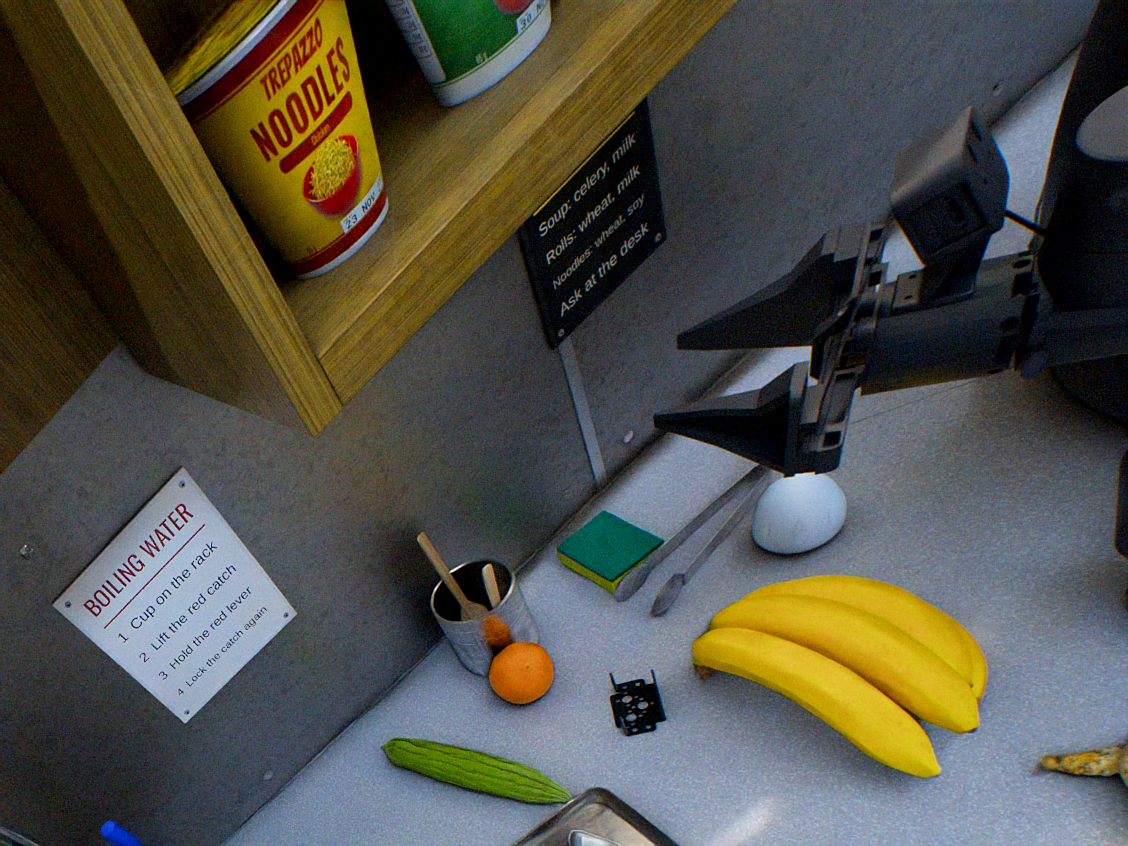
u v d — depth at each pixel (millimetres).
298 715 798
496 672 694
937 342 379
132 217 326
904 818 499
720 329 471
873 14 595
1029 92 697
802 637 522
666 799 596
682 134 591
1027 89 698
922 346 383
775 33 573
